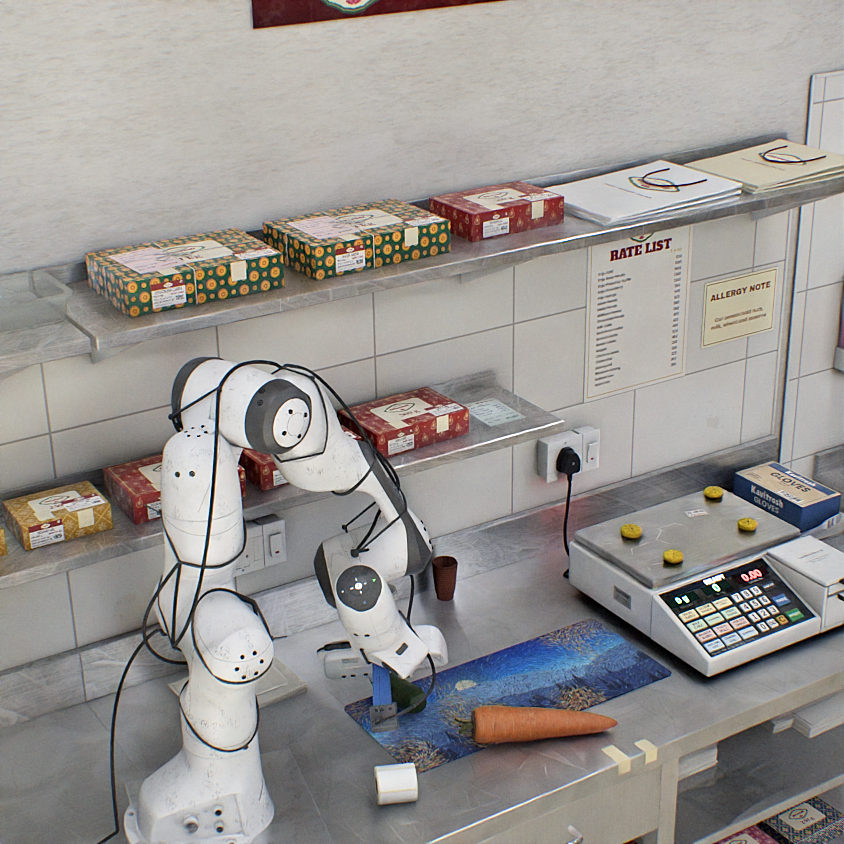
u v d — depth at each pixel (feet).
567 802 7.972
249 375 6.883
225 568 7.004
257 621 7.048
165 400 8.370
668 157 9.674
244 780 7.448
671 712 8.505
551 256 9.456
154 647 8.822
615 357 10.018
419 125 8.655
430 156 8.763
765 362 10.799
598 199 8.908
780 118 10.107
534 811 7.859
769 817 9.912
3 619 8.299
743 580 9.224
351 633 7.738
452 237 8.451
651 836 8.652
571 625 9.352
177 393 7.041
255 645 6.938
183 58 7.780
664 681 8.788
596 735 8.319
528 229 8.535
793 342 10.883
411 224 8.060
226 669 6.908
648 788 8.391
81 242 7.825
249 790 7.472
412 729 8.388
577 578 9.645
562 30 8.951
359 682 8.836
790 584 9.283
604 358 9.969
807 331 10.921
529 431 8.891
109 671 8.715
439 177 8.844
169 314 7.370
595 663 8.959
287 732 8.398
